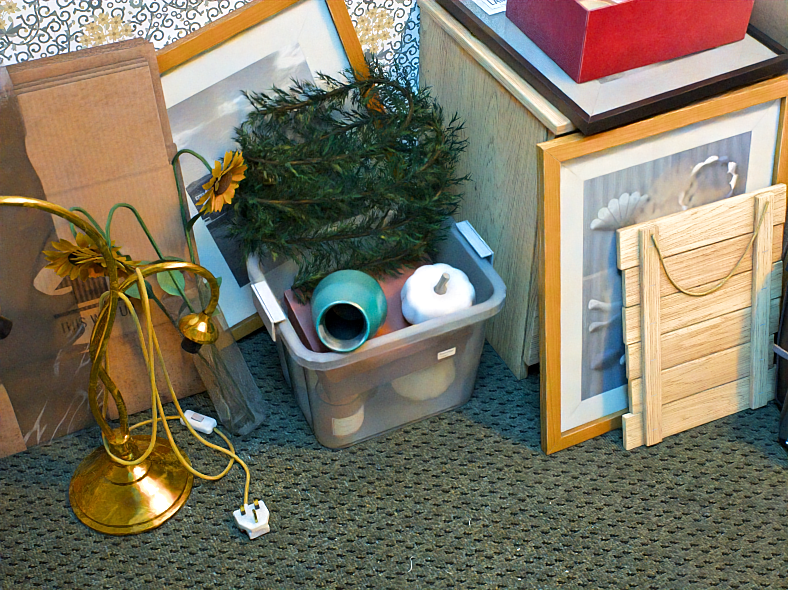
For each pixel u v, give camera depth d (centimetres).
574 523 163.3
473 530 162.5
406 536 161.8
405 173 176.8
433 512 164.9
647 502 166.1
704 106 151.8
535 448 173.8
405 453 173.2
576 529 162.5
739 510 164.9
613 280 162.4
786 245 174.7
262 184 164.8
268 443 174.9
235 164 158.2
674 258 161.8
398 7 173.4
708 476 169.6
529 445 174.3
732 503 165.8
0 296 158.7
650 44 151.5
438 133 162.8
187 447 174.4
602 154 150.0
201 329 151.3
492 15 164.2
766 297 170.0
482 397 181.8
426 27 174.7
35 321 163.2
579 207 152.7
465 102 170.2
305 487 168.5
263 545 160.8
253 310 190.1
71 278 152.1
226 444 174.8
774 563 158.0
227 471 169.9
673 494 167.1
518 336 179.1
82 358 169.7
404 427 177.2
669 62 155.3
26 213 154.0
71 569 157.9
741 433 175.9
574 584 155.7
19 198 128.6
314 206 175.5
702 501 166.1
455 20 166.7
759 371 175.5
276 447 174.3
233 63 164.3
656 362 166.8
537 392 182.6
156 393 155.0
